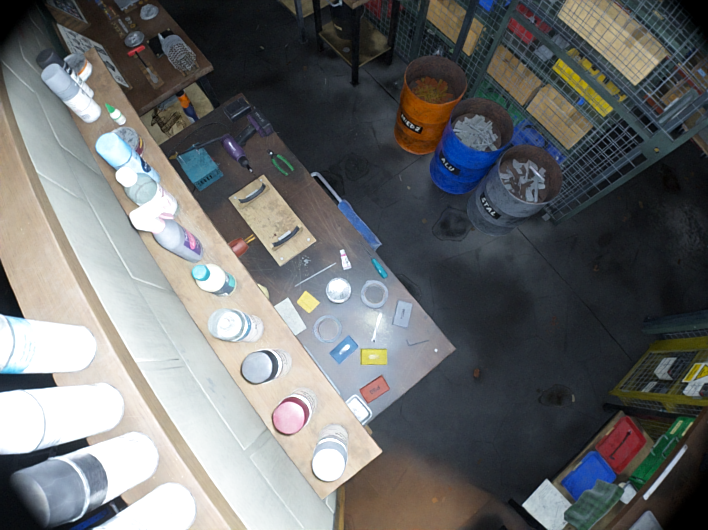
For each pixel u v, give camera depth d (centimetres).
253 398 80.2
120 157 77.0
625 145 274.1
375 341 145.9
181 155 165.2
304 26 297.4
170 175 93.9
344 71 285.3
